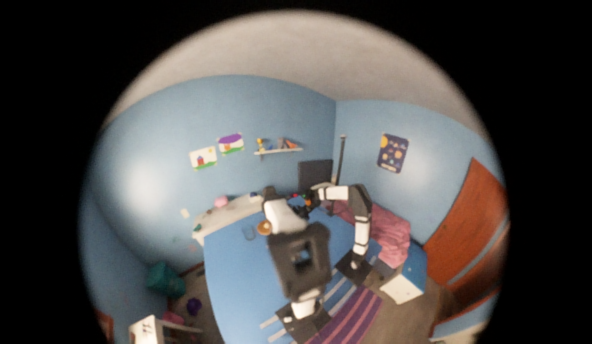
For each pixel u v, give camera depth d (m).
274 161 1.397
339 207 1.578
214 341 0.675
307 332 0.344
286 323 0.370
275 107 0.913
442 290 0.695
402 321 0.701
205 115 0.564
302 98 0.970
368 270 0.544
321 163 1.869
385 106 0.719
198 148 0.731
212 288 0.495
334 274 0.576
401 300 0.842
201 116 0.544
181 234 1.027
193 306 0.908
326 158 1.969
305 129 1.342
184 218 0.983
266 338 0.337
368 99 0.823
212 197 1.128
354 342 0.703
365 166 1.596
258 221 0.959
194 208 1.028
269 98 0.794
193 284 1.179
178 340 0.497
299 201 1.213
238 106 0.696
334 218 0.969
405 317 0.723
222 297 0.465
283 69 0.453
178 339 0.508
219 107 0.592
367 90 0.603
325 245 0.163
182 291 1.000
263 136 1.094
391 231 1.142
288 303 0.448
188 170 0.780
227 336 0.317
